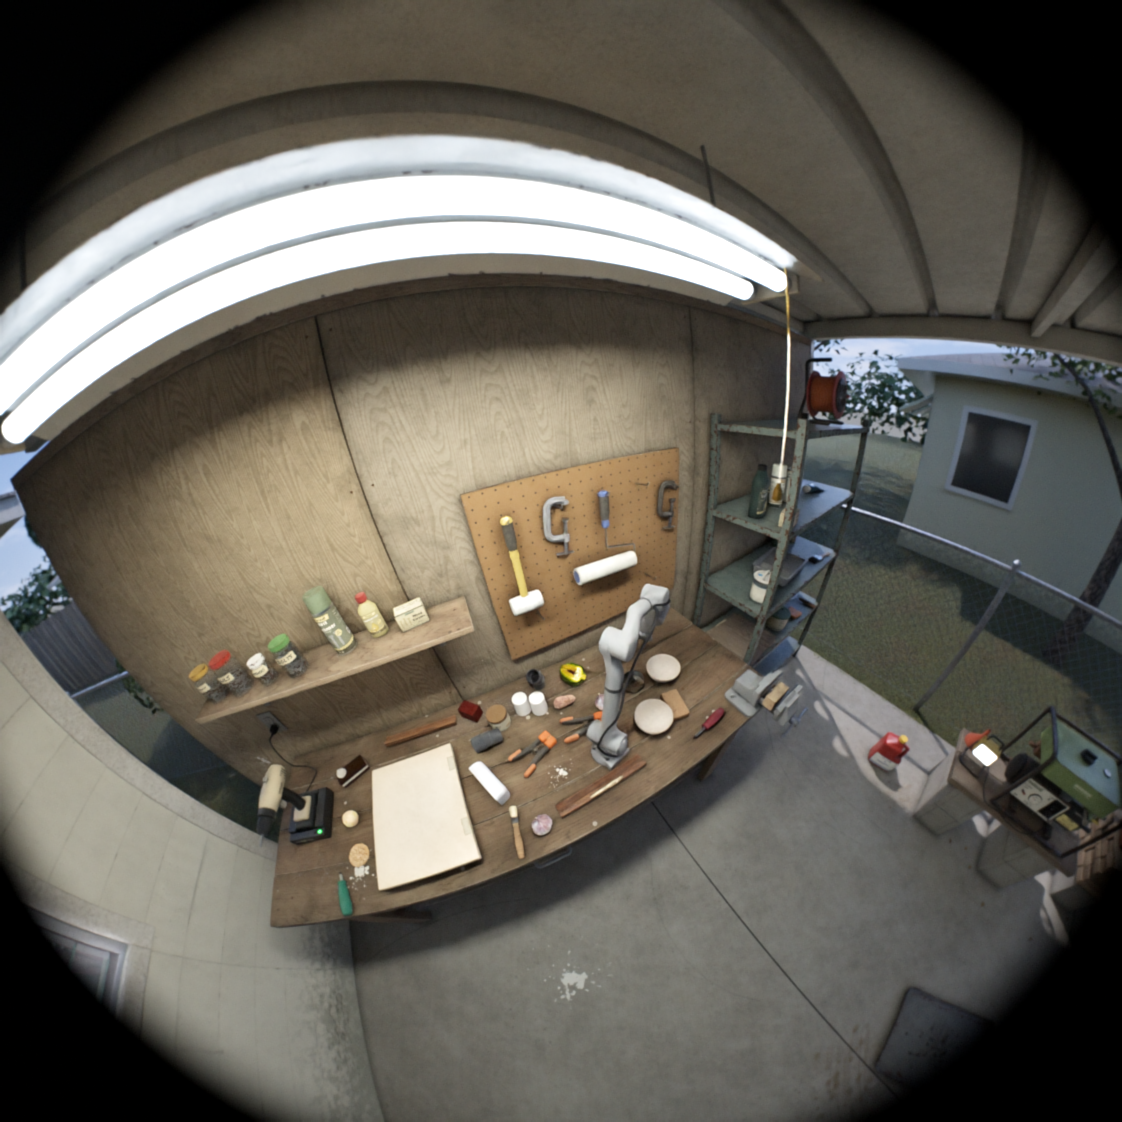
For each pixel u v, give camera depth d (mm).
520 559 886
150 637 419
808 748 1248
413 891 458
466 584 867
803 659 1809
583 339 710
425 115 146
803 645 1922
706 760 1233
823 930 471
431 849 527
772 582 1001
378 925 704
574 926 763
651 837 1084
